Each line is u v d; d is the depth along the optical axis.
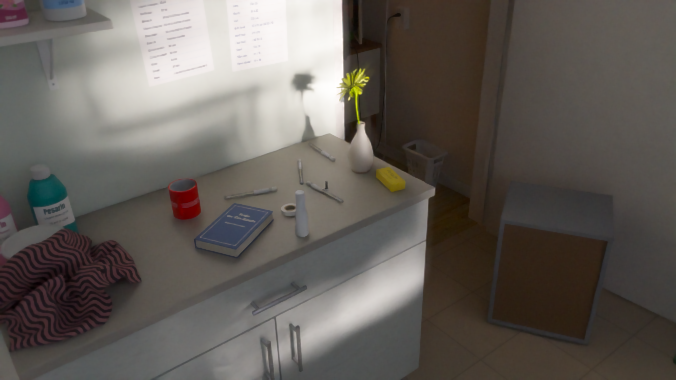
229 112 1.919
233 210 1.681
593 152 2.537
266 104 1.996
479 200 3.191
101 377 1.349
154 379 1.448
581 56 2.431
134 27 1.632
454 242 3.096
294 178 1.903
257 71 1.925
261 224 1.627
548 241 2.267
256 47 1.888
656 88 2.256
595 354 2.395
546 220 2.267
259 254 1.543
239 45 1.848
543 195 2.432
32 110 1.555
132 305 1.380
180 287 1.432
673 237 2.408
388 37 3.617
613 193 2.535
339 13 2.038
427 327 2.547
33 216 1.551
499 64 2.781
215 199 1.798
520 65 2.657
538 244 2.288
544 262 2.317
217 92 1.864
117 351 1.348
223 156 1.970
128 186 1.801
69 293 1.396
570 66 2.481
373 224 1.735
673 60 2.179
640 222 2.490
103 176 1.741
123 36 1.623
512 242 2.326
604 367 2.335
